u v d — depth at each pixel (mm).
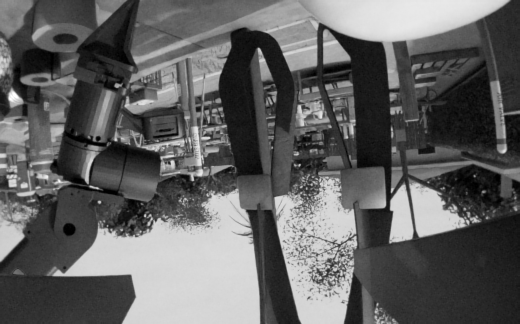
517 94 1027
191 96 1945
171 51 511
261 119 464
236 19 413
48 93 598
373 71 284
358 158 311
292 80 390
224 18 405
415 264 58
